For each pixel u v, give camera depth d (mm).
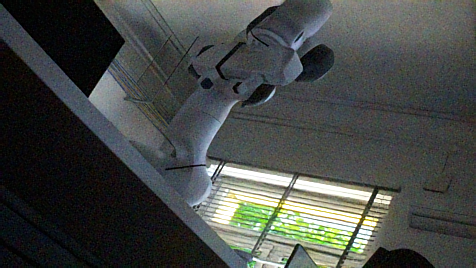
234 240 5723
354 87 5893
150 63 6024
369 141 6010
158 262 1256
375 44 5265
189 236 1032
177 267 1237
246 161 6168
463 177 5524
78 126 800
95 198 1035
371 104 6004
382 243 5382
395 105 5905
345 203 5980
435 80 5383
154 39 6207
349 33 5263
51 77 731
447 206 5185
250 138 6410
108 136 820
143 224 1065
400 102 5837
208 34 5984
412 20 4860
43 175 1030
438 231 5267
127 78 5546
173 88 6656
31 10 1499
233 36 5874
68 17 1598
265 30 1373
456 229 5144
